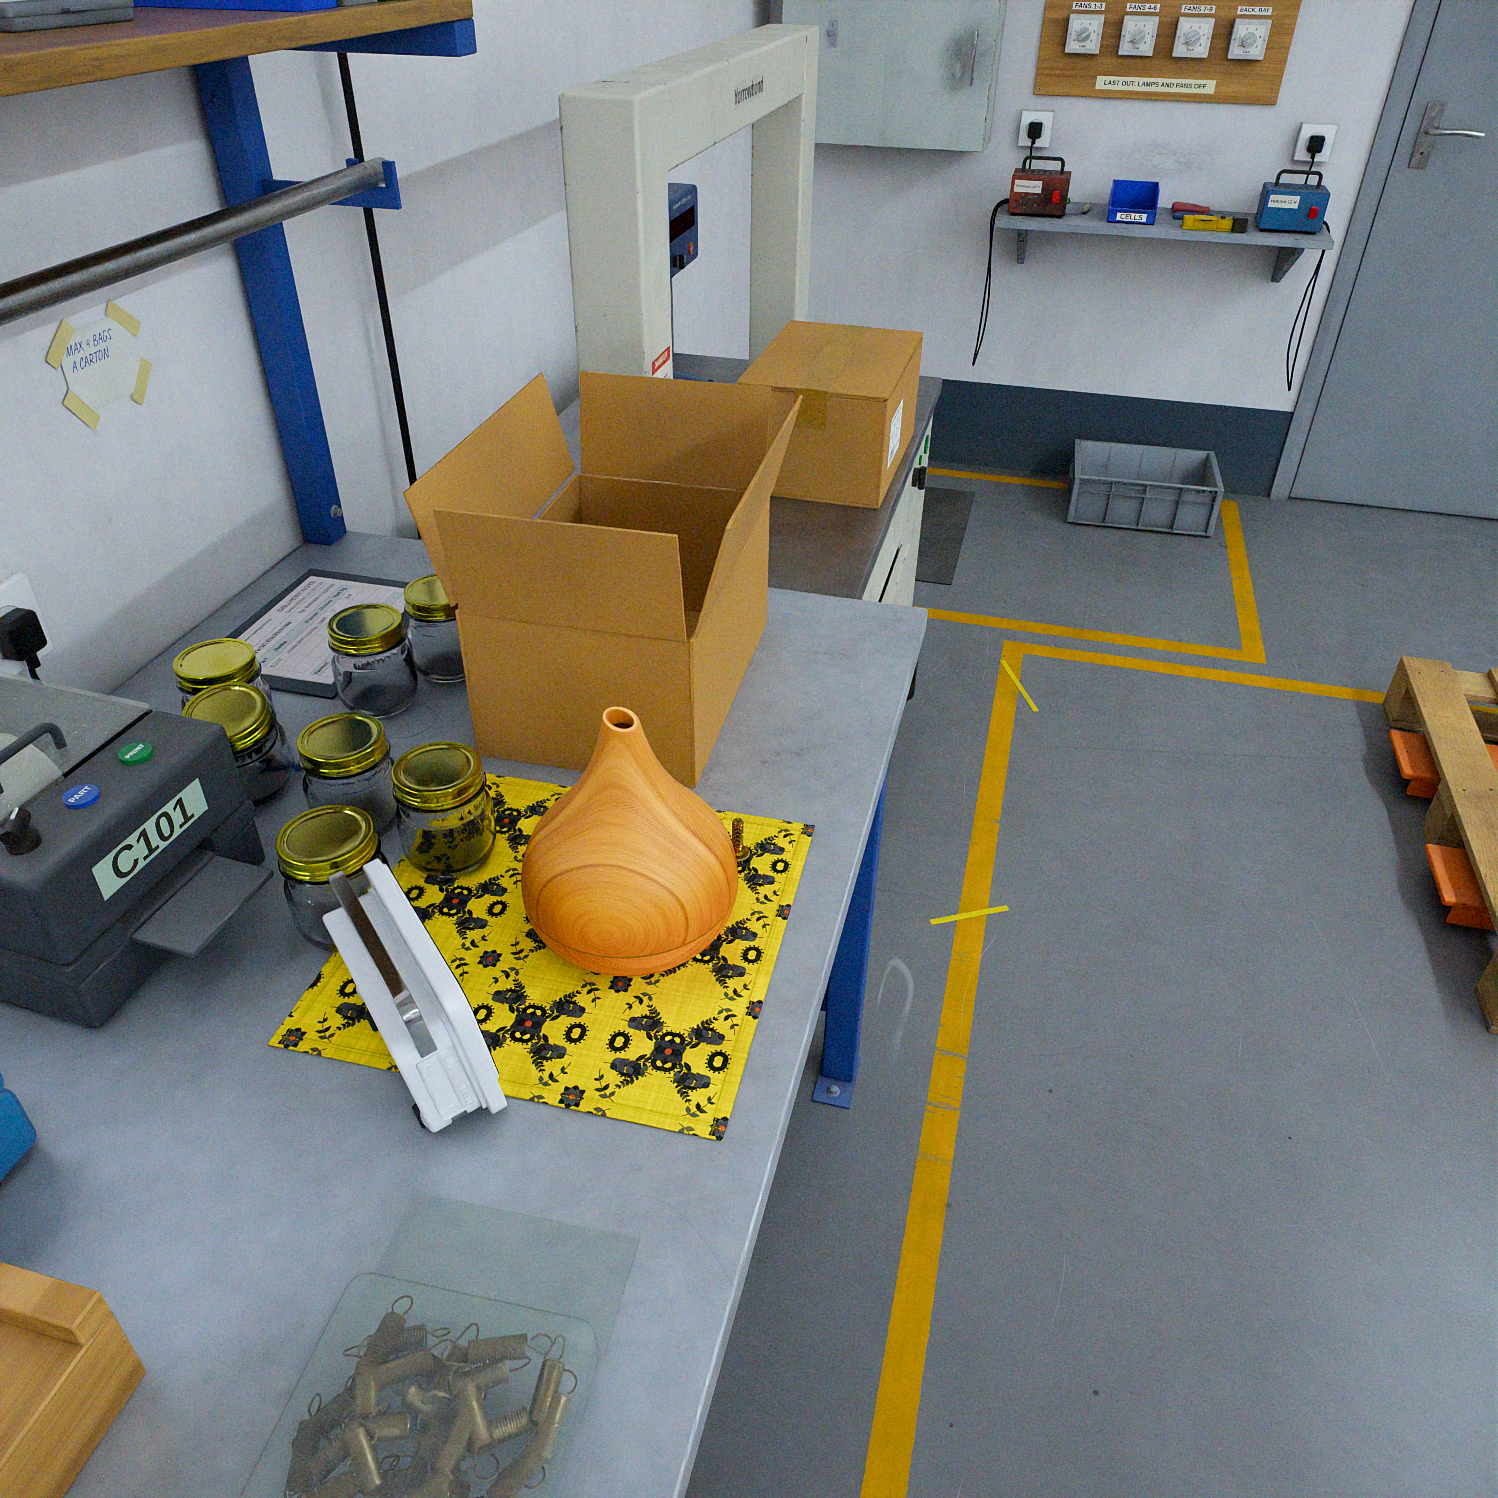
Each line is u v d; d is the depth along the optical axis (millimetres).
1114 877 2182
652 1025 858
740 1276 707
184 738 893
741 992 885
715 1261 712
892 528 1866
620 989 887
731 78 1506
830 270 3552
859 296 3573
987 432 3709
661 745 1071
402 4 1010
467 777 941
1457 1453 1373
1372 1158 1696
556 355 2194
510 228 1933
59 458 1115
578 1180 756
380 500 1679
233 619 1339
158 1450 622
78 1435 607
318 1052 836
